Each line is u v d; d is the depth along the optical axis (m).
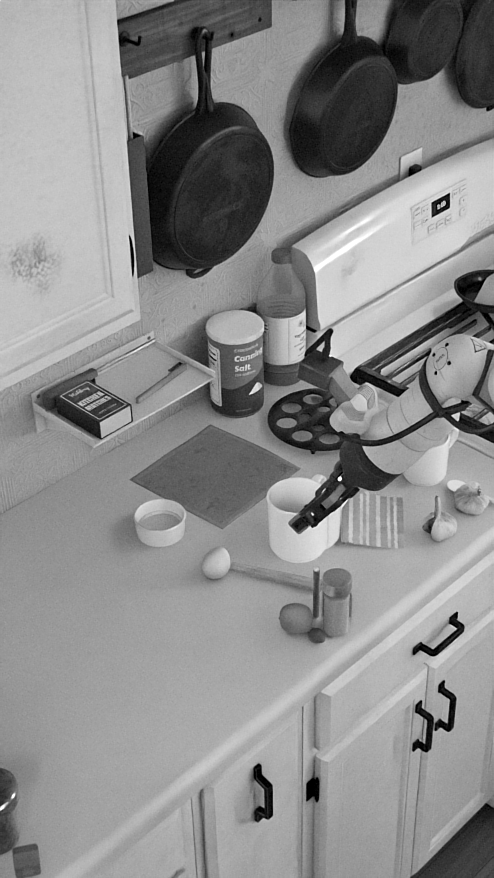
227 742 1.778
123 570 2.069
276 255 2.356
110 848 1.651
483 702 2.424
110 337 2.216
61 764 1.752
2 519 2.180
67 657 1.915
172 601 2.008
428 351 2.524
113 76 1.564
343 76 2.283
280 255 2.355
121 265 1.697
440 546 2.098
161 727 1.801
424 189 2.598
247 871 1.990
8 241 1.553
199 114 2.103
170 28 2.011
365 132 2.411
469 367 1.416
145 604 2.004
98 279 1.687
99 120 1.571
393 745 2.203
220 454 2.313
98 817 1.680
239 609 1.990
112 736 1.790
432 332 2.578
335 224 2.479
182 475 2.266
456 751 2.424
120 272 1.701
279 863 2.061
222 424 2.390
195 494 2.221
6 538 2.140
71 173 1.582
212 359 2.356
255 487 2.233
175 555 2.095
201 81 2.080
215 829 1.865
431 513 2.115
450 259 2.731
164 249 2.158
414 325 2.660
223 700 1.839
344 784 2.123
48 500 2.219
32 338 1.634
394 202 2.548
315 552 1.686
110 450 2.333
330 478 1.607
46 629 1.964
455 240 2.713
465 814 2.575
